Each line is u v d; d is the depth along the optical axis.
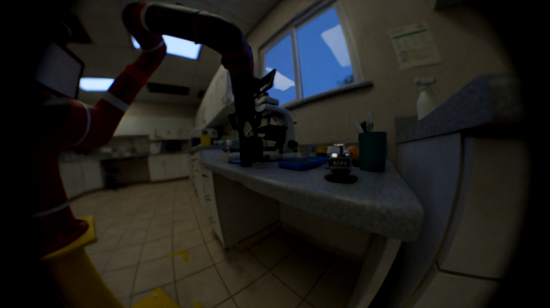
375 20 0.384
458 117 0.054
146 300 0.270
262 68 1.267
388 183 0.154
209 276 0.564
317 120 0.791
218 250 0.816
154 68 0.299
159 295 0.331
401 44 0.338
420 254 0.100
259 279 0.585
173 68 1.725
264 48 1.202
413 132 0.206
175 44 1.211
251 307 0.402
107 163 1.875
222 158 0.658
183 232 0.977
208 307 0.364
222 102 1.278
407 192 0.110
